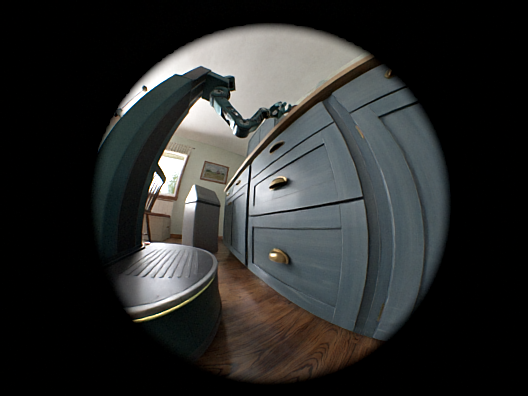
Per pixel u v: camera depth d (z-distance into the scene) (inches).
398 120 3.07
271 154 18.67
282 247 13.28
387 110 3.47
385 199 5.07
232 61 20.78
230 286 17.35
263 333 6.81
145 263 5.12
